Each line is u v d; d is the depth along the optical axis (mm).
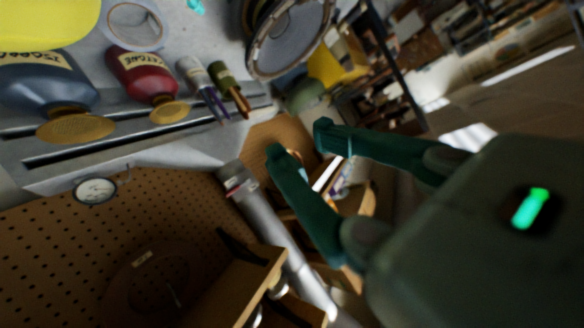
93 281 351
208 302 409
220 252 530
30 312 295
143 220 436
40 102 252
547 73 2757
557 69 2688
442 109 4143
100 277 359
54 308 312
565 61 2771
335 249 60
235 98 557
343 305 848
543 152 51
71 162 316
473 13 4096
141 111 429
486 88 3716
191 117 508
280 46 518
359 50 1115
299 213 79
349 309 867
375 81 1446
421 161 85
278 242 561
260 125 856
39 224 332
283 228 595
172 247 399
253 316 436
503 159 53
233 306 343
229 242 554
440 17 2812
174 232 470
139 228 425
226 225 571
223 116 614
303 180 95
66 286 328
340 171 777
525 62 3769
